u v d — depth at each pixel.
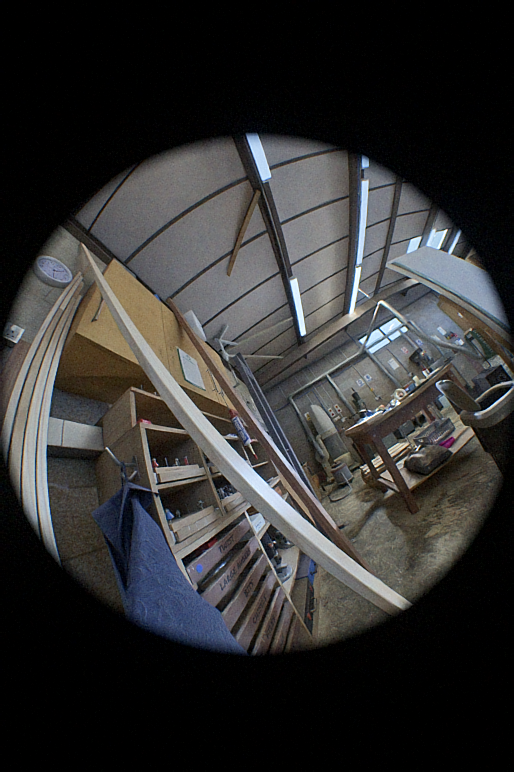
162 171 0.763
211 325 2.639
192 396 0.960
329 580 0.762
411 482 1.040
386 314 4.326
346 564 0.164
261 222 1.607
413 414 1.143
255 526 0.651
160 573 0.189
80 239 0.752
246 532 0.580
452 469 0.987
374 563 0.704
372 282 3.589
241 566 0.408
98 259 0.960
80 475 0.403
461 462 0.955
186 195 1.047
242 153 0.839
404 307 4.131
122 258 1.238
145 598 0.136
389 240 2.473
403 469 1.360
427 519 0.746
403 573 0.501
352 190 1.434
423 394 1.147
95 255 0.931
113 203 0.785
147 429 0.447
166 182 0.863
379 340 4.044
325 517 0.597
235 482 0.203
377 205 1.740
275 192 1.319
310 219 1.760
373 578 0.162
